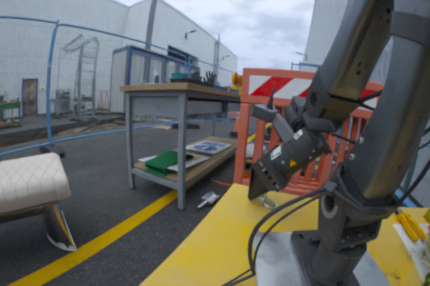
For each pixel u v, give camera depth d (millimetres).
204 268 204
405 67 70
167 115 1186
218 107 1755
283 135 316
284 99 942
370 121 119
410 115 77
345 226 136
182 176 1171
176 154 1518
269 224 307
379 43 119
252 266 168
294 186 1058
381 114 104
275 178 300
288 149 301
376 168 107
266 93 979
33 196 482
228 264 213
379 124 106
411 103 72
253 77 995
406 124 81
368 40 122
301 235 246
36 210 501
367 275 132
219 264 213
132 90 1206
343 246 131
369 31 114
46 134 3965
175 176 1302
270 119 318
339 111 217
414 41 53
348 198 129
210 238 269
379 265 146
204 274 193
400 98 80
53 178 587
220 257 227
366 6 96
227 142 2532
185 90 1065
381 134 104
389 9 83
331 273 134
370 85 705
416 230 166
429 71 52
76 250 649
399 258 135
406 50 64
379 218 117
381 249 177
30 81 7577
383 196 114
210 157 1814
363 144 128
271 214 156
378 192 111
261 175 336
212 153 1875
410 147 89
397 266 122
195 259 220
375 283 112
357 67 154
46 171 605
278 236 258
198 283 177
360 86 173
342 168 163
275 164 318
